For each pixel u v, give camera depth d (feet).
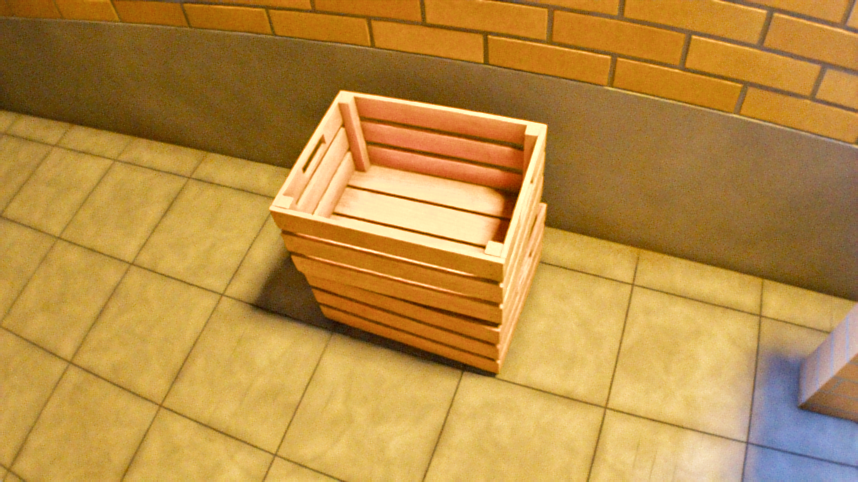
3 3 4.762
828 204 3.506
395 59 3.899
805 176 3.414
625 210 4.290
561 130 3.901
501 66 3.666
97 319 4.648
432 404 4.036
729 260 4.297
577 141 3.927
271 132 5.017
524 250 3.751
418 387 4.115
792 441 3.599
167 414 4.133
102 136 5.949
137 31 4.505
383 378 4.175
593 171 4.095
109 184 5.524
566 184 4.298
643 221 4.313
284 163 5.326
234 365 4.322
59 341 4.556
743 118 3.278
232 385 4.231
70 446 4.024
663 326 4.191
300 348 4.360
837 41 2.657
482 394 4.044
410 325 3.954
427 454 3.842
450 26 3.549
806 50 2.777
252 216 5.107
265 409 4.109
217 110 5.022
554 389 4.015
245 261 4.846
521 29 3.380
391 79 4.060
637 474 3.625
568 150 4.023
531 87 3.700
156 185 5.442
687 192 3.921
